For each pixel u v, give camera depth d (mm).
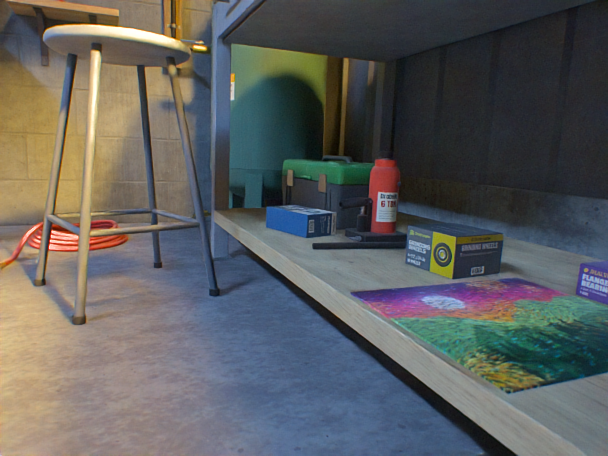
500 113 1293
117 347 855
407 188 1685
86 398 681
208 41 2191
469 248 789
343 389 737
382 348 579
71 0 1955
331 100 2283
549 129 1132
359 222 1090
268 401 693
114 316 1007
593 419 374
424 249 838
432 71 1562
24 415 633
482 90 1354
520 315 608
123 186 2157
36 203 2034
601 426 365
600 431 358
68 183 2068
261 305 1116
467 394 440
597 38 1031
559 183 1127
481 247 803
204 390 717
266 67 1757
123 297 1134
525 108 1215
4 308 1028
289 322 1014
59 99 2000
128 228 1022
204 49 1967
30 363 780
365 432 625
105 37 940
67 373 752
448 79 1489
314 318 1044
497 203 1291
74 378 737
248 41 1419
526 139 1214
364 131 1961
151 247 1697
